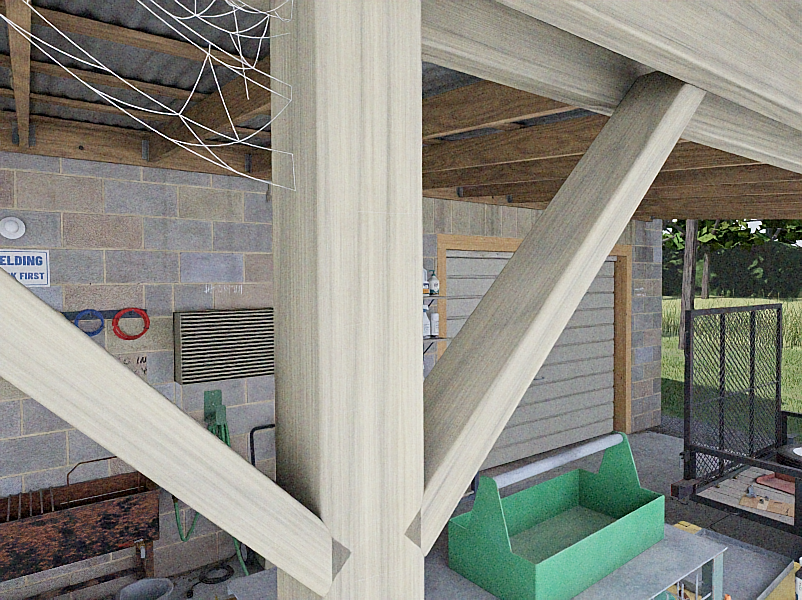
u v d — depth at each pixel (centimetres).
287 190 39.2
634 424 626.0
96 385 27.6
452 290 475.6
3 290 25.3
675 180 301.8
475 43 54.7
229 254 343.9
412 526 39.9
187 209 328.2
